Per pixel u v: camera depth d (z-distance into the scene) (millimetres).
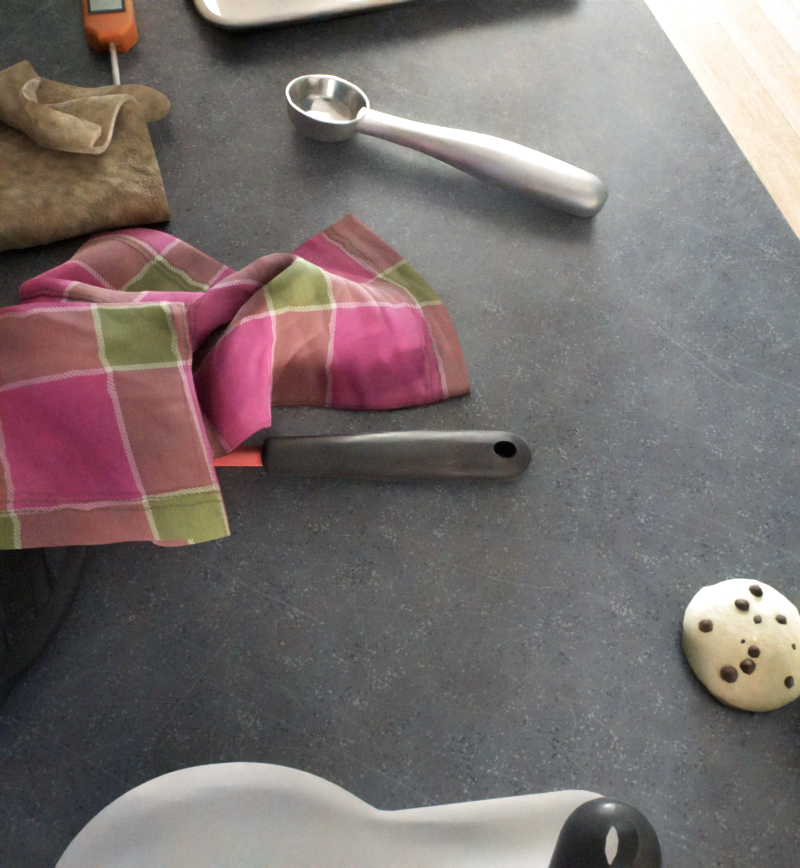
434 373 425
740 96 1883
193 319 393
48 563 370
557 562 387
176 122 496
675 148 515
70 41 522
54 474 361
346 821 323
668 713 359
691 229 485
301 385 415
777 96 1892
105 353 360
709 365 443
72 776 332
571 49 550
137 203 444
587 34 558
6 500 349
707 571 389
